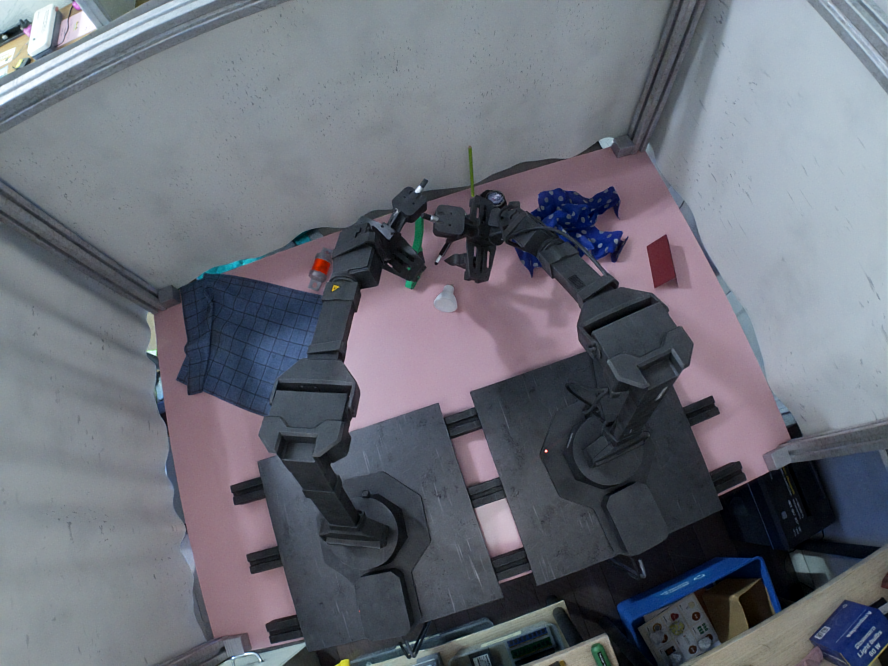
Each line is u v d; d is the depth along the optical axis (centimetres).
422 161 104.4
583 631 161.3
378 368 102.8
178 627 82.1
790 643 92.1
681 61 86.5
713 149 91.6
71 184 73.0
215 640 85.5
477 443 96.6
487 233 82.2
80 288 86.2
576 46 83.1
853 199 61.0
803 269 77.9
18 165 64.0
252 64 66.7
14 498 57.2
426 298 106.9
